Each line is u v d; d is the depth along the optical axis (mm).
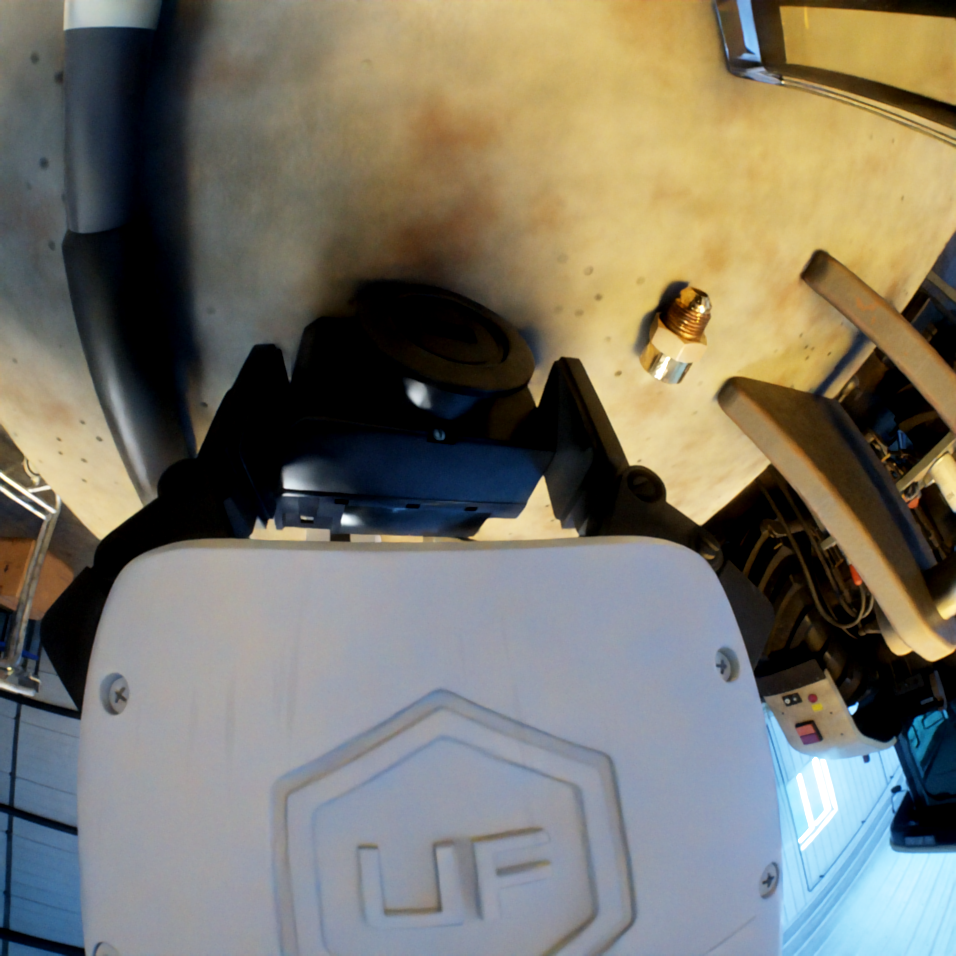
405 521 114
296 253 92
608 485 87
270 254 90
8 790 1109
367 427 85
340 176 79
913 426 1378
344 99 64
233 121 60
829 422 178
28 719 1683
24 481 1046
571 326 131
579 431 92
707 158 85
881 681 1588
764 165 85
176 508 59
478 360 90
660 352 128
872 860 1608
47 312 74
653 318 134
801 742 1667
